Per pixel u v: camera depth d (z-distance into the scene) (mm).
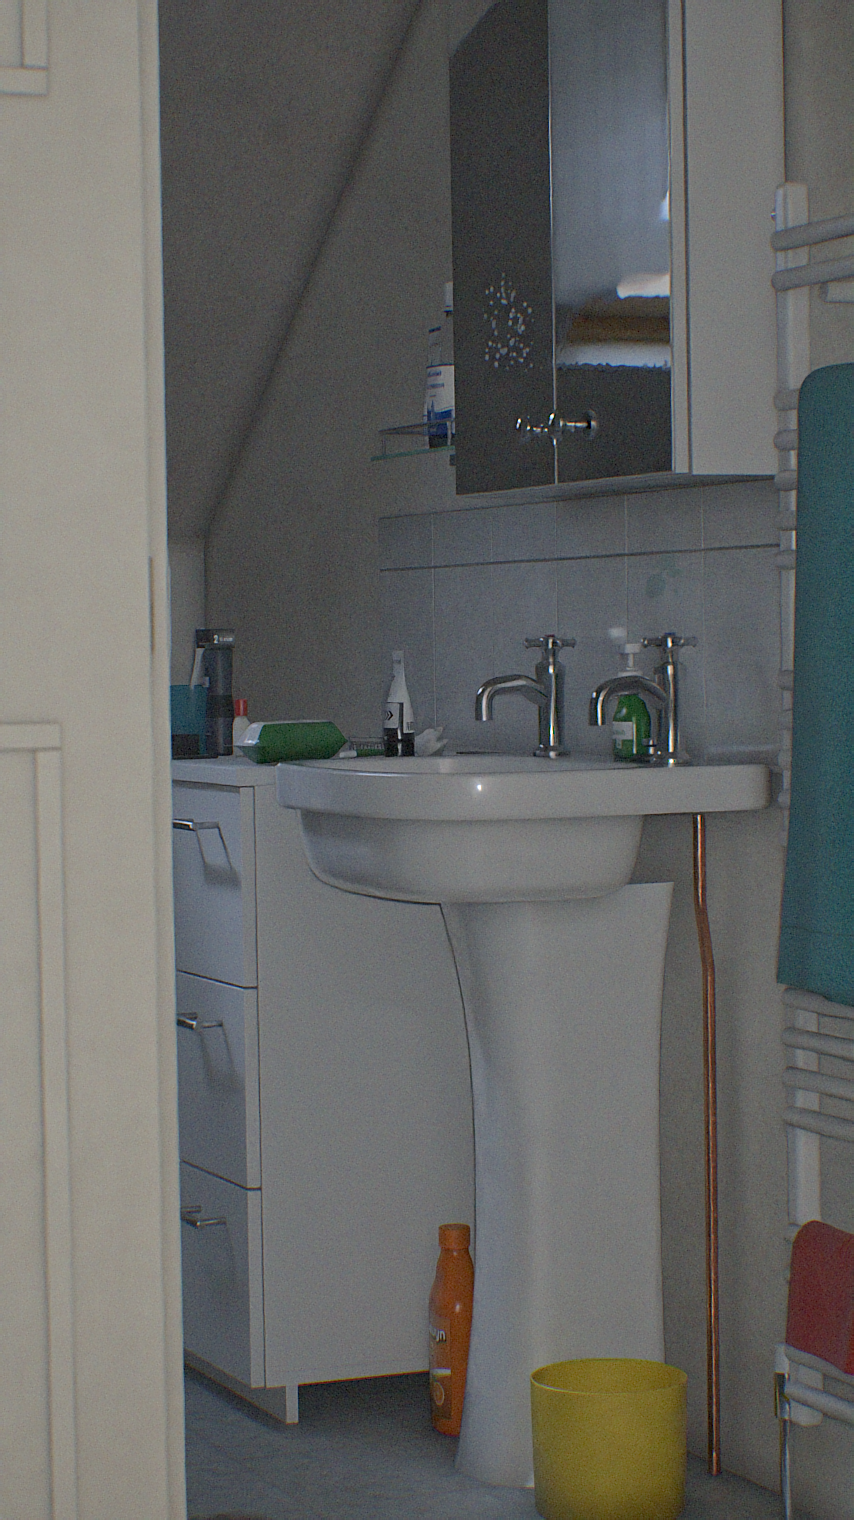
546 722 4077
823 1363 3472
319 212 4923
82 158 2032
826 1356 3429
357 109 4764
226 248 4937
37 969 2034
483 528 4450
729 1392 3884
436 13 4560
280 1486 3851
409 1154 4203
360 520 4871
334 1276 4168
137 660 2054
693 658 3904
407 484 4703
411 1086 4202
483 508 4452
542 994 3823
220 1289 4227
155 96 2070
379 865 3722
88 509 2039
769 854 3760
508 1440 3845
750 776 3704
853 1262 3388
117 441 2045
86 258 2035
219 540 5442
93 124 2034
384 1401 4273
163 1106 2089
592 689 4156
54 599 2033
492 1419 3865
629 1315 3877
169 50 4576
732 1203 3865
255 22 4573
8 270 2016
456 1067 4225
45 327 2026
